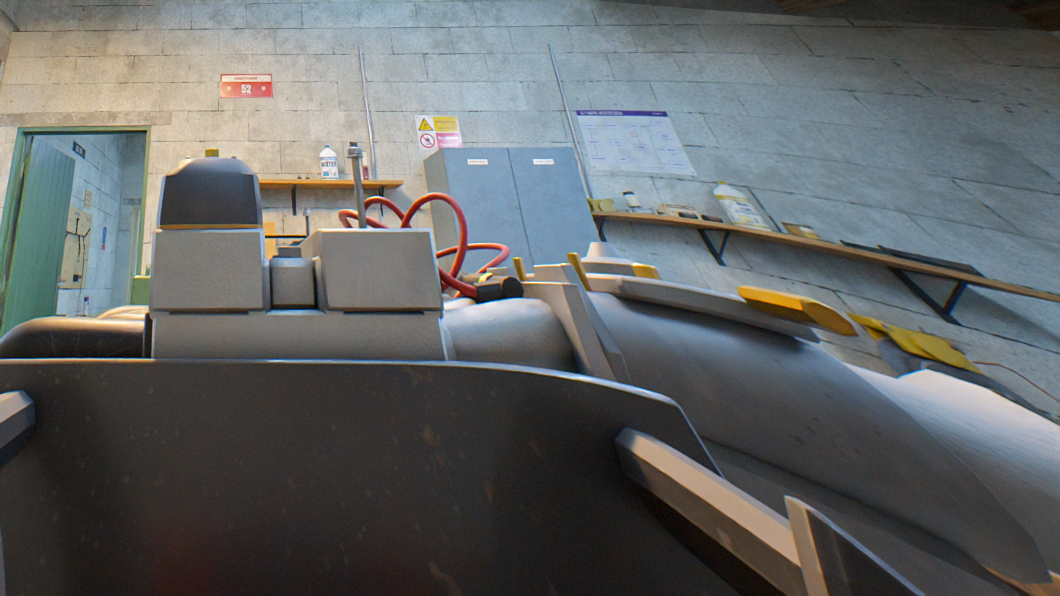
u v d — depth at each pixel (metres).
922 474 0.348
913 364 3.308
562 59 4.259
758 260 3.670
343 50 4.374
